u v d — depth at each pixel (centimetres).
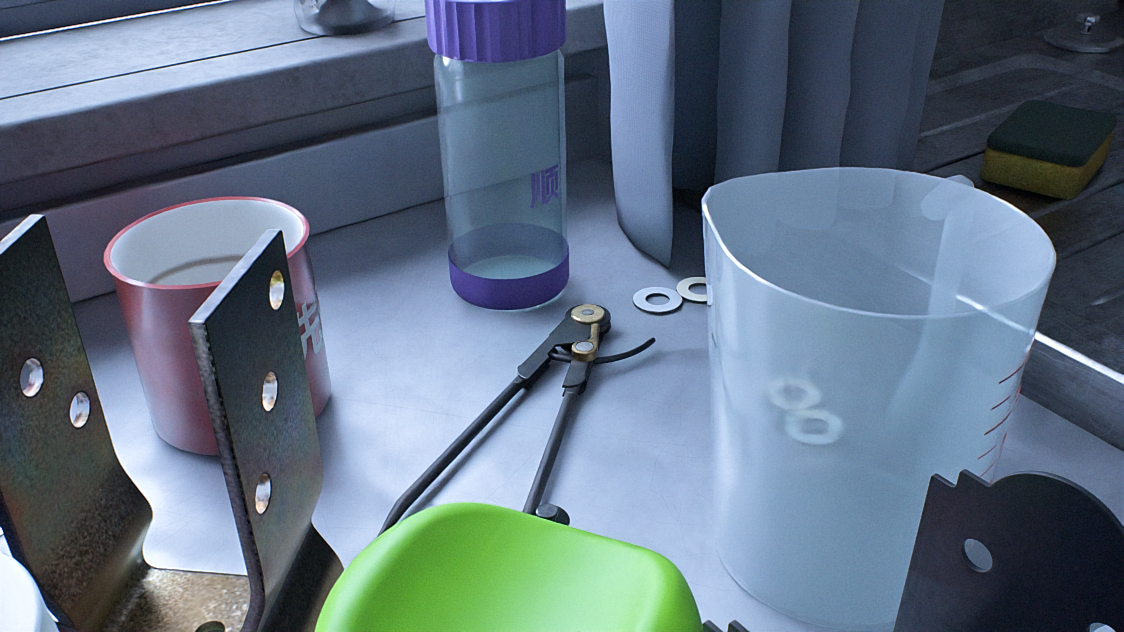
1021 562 29.9
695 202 79.0
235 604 40.9
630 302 60.6
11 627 22.7
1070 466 47.6
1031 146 71.7
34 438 34.7
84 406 37.9
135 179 62.6
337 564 40.9
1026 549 29.6
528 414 51.8
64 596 35.9
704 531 44.6
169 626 40.1
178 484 47.9
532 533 26.6
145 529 40.8
